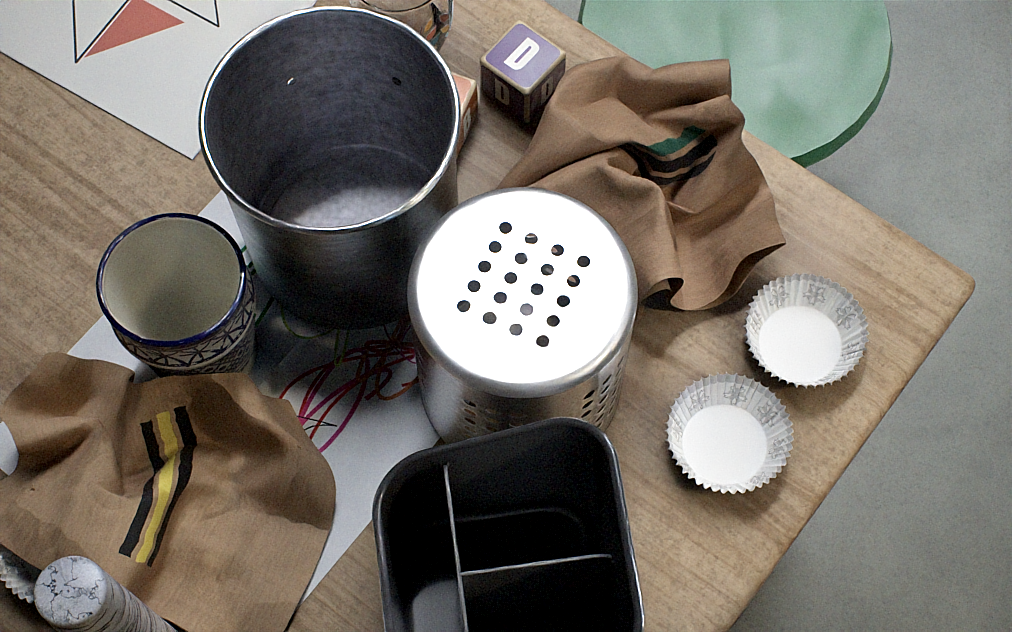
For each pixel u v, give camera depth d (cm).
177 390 91.8
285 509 93.0
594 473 84.5
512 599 87.5
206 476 92.5
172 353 87.5
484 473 86.7
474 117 103.0
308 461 92.6
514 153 102.8
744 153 96.6
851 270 99.9
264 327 98.2
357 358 97.5
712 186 97.8
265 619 90.8
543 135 96.0
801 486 94.7
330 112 98.8
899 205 159.7
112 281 89.0
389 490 84.0
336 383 96.9
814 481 94.8
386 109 98.1
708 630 91.5
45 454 93.5
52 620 73.5
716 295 97.5
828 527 147.4
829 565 146.1
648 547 93.3
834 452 95.5
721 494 94.5
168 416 92.8
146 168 102.2
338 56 93.3
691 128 99.5
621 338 83.3
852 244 100.5
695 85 98.2
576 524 92.7
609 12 132.6
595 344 83.0
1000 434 150.8
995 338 154.4
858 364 95.2
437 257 84.7
